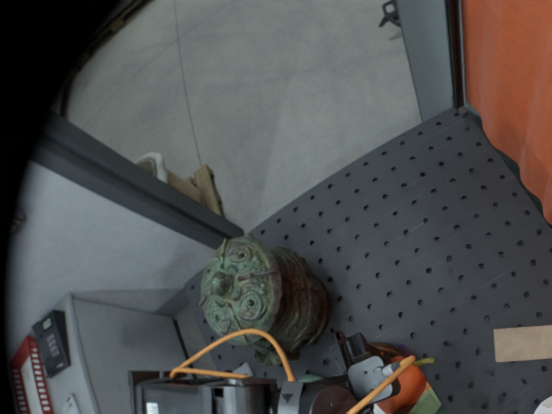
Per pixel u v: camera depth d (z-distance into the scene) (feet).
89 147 2.246
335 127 5.765
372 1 6.110
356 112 5.792
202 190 5.443
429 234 3.022
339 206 3.055
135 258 3.646
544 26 1.558
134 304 4.365
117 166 2.684
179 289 4.911
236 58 6.018
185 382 1.787
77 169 2.055
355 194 3.065
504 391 2.930
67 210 2.286
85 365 3.015
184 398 1.265
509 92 2.293
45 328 2.776
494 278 2.982
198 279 3.001
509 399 2.885
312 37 6.020
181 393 1.273
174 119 5.889
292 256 2.503
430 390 2.885
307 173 5.679
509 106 2.441
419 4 2.535
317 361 2.921
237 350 2.931
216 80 5.966
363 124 5.763
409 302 2.966
